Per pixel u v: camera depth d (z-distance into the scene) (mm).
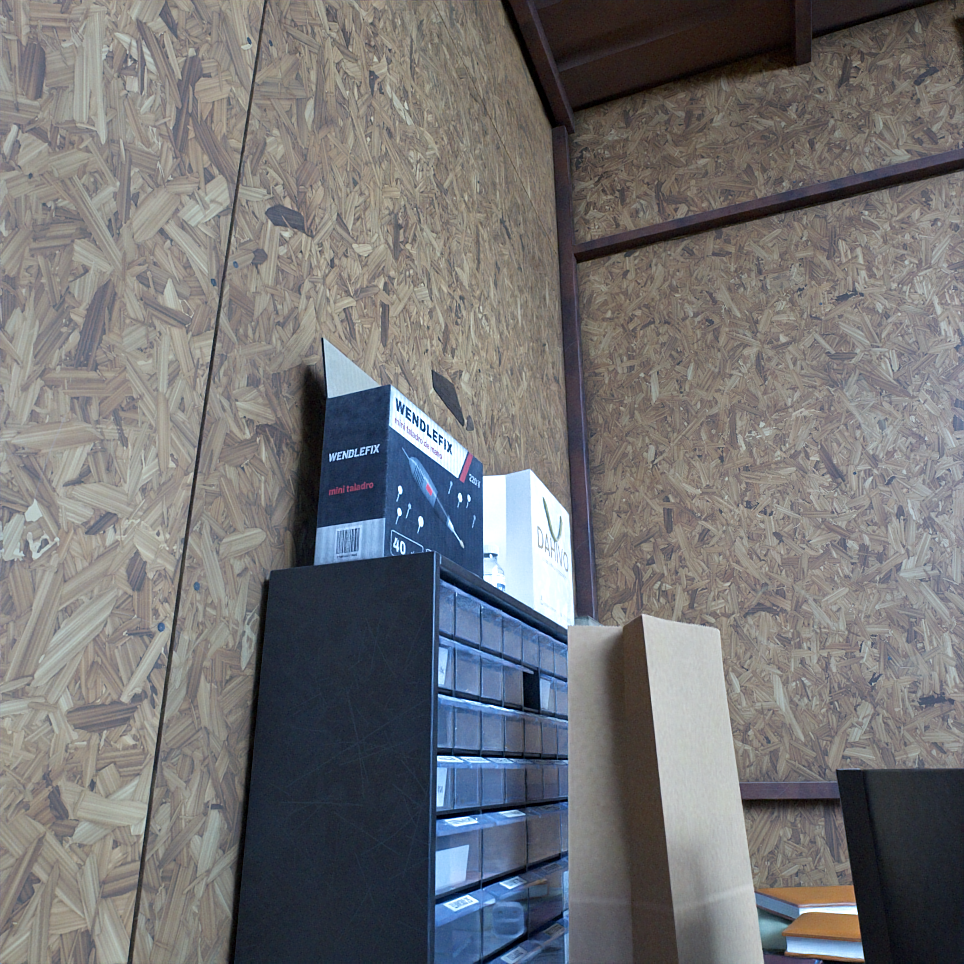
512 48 1855
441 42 1338
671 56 2039
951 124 1758
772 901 1098
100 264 538
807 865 1378
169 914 513
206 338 635
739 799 713
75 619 478
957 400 1550
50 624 461
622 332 1903
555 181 2099
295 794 576
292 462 728
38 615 454
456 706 686
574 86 2129
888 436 1578
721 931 620
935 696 1391
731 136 1978
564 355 1897
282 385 730
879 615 1472
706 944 597
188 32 668
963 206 1682
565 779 916
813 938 836
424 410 1041
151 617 537
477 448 1217
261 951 544
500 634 757
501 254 1504
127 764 499
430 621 582
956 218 1678
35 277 485
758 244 1843
